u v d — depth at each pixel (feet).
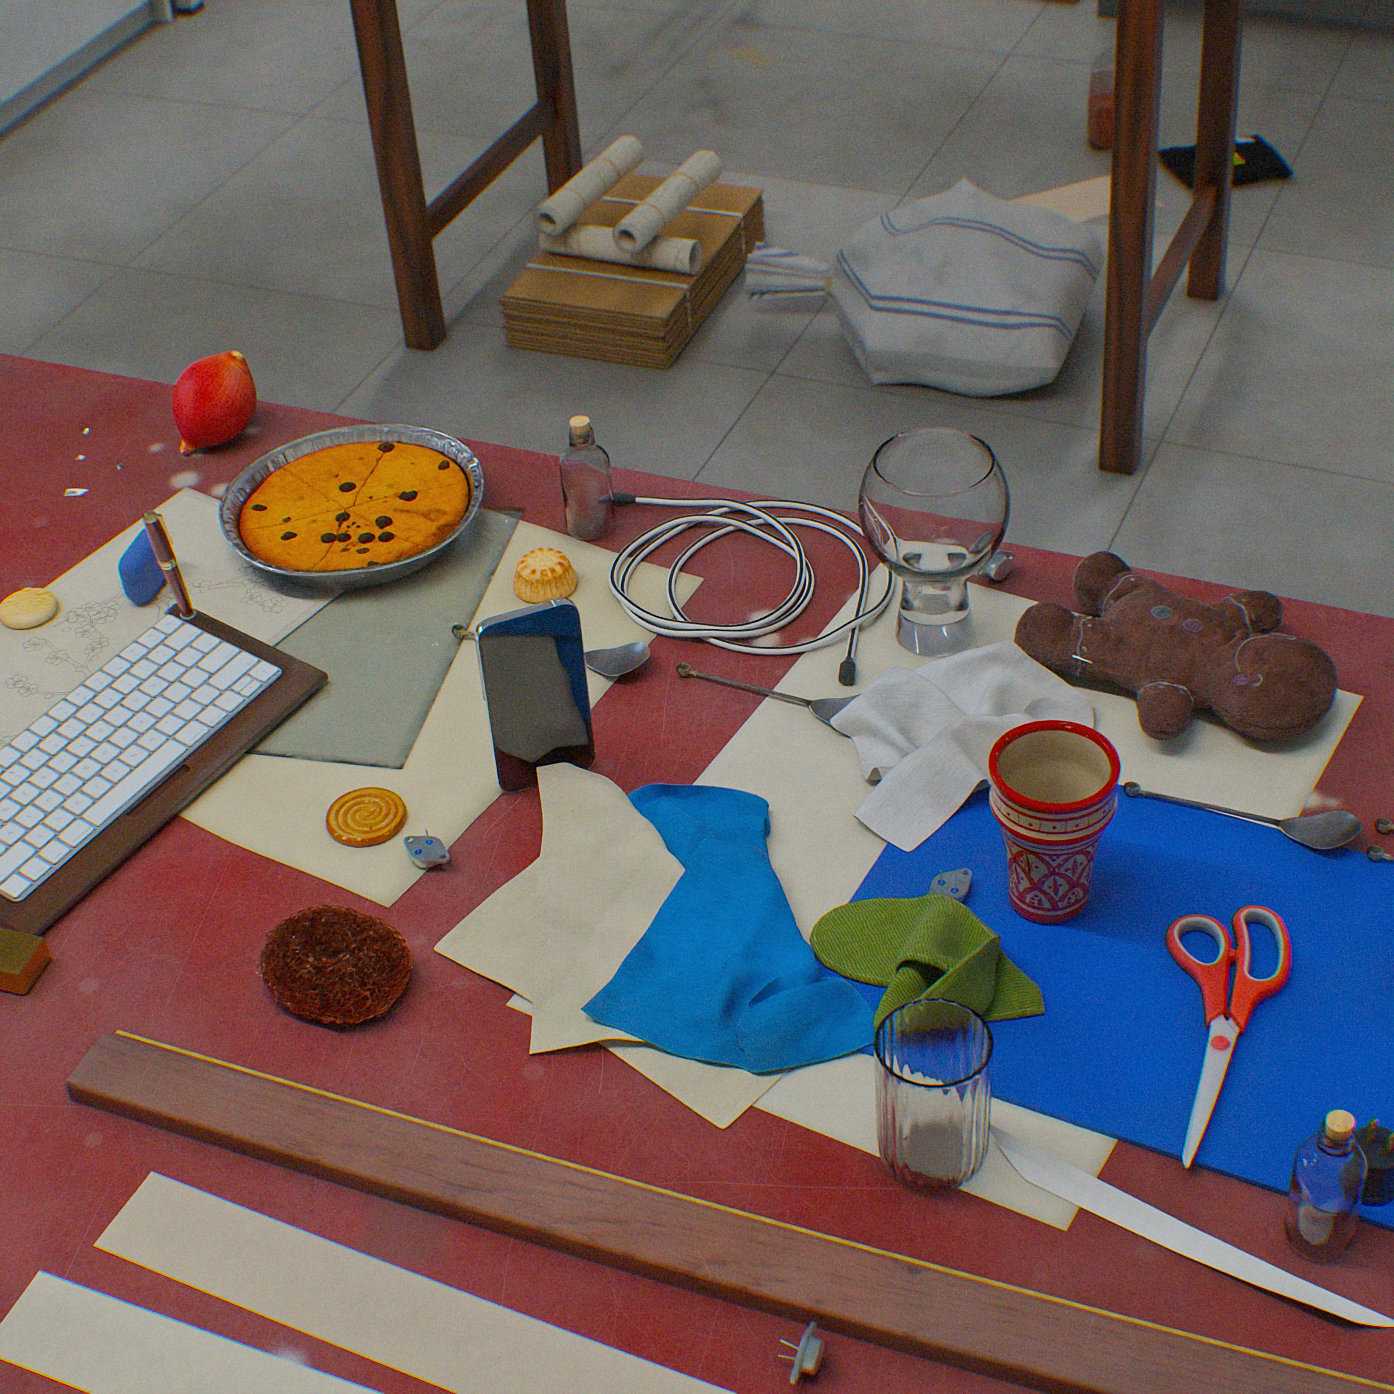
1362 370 11.126
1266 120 13.250
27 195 13.674
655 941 4.824
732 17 14.878
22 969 4.823
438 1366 4.070
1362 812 4.990
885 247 11.123
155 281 12.697
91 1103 4.594
